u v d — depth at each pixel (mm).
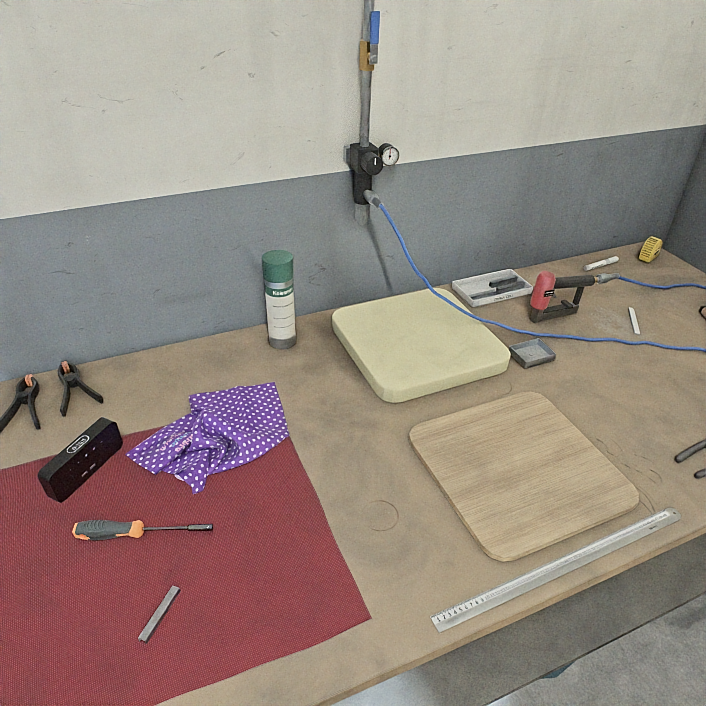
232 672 828
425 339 1401
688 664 1686
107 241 1270
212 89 1177
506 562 981
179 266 1373
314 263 1520
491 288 1663
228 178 1297
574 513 1049
